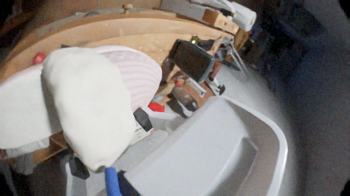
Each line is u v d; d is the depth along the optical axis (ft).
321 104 2.528
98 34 0.542
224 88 2.528
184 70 1.193
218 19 1.274
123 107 0.187
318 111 2.669
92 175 0.995
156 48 1.044
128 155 1.424
